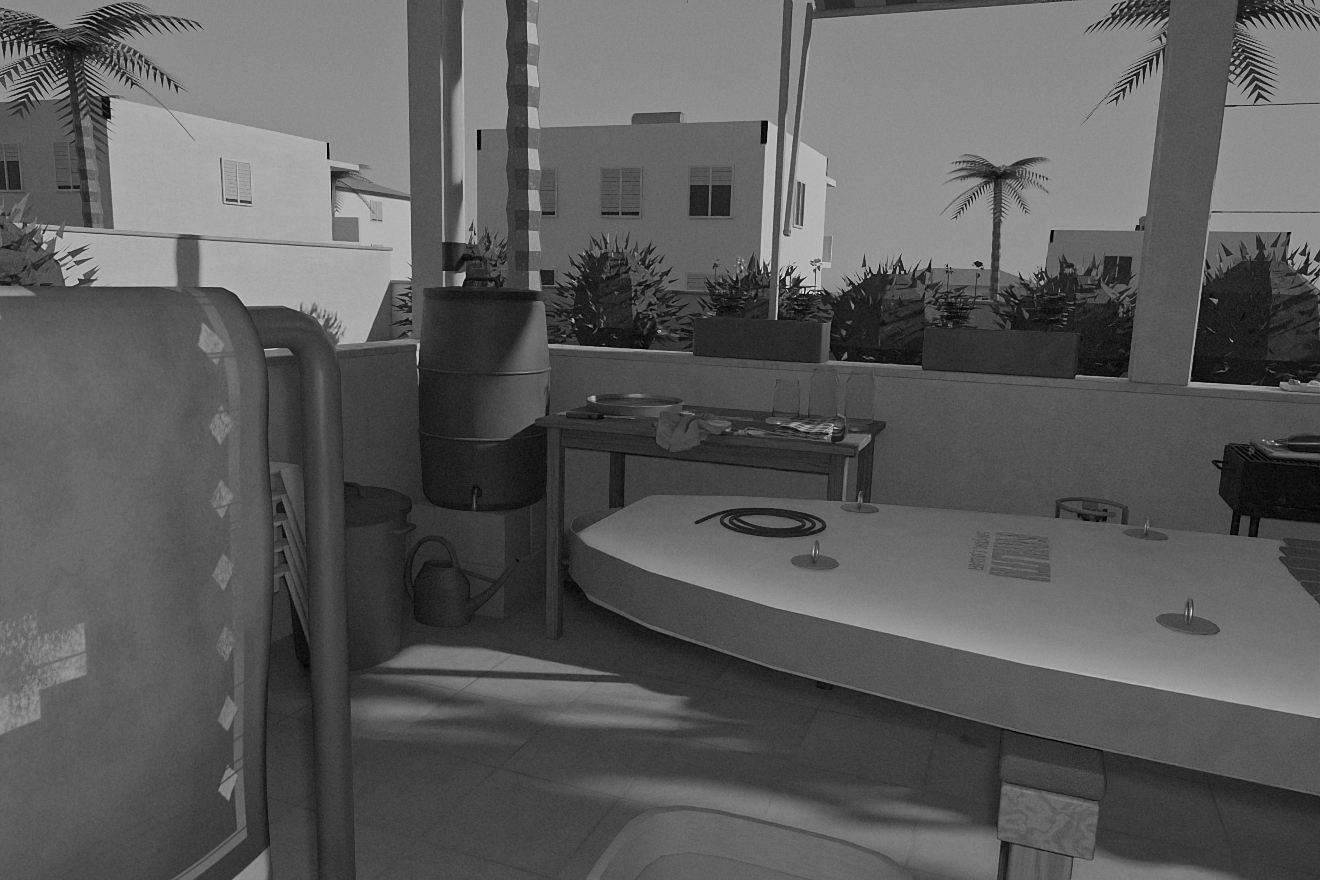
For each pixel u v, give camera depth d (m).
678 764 2.374
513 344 3.230
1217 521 2.897
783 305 11.132
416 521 3.398
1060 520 1.431
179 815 0.798
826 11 3.469
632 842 1.748
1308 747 0.827
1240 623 0.984
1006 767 0.935
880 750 2.477
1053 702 0.913
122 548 0.735
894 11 3.392
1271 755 0.840
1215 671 0.879
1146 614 1.003
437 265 3.772
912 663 0.981
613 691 2.780
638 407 3.135
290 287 12.733
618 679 2.864
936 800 2.244
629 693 2.770
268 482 0.875
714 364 3.407
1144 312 2.884
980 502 3.145
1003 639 0.951
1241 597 1.071
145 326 0.752
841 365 3.245
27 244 7.702
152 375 0.745
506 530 3.287
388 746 2.421
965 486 3.155
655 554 1.197
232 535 0.840
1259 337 9.111
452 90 3.527
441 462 3.282
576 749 2.434
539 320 3.326
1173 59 2.758
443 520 3.356
